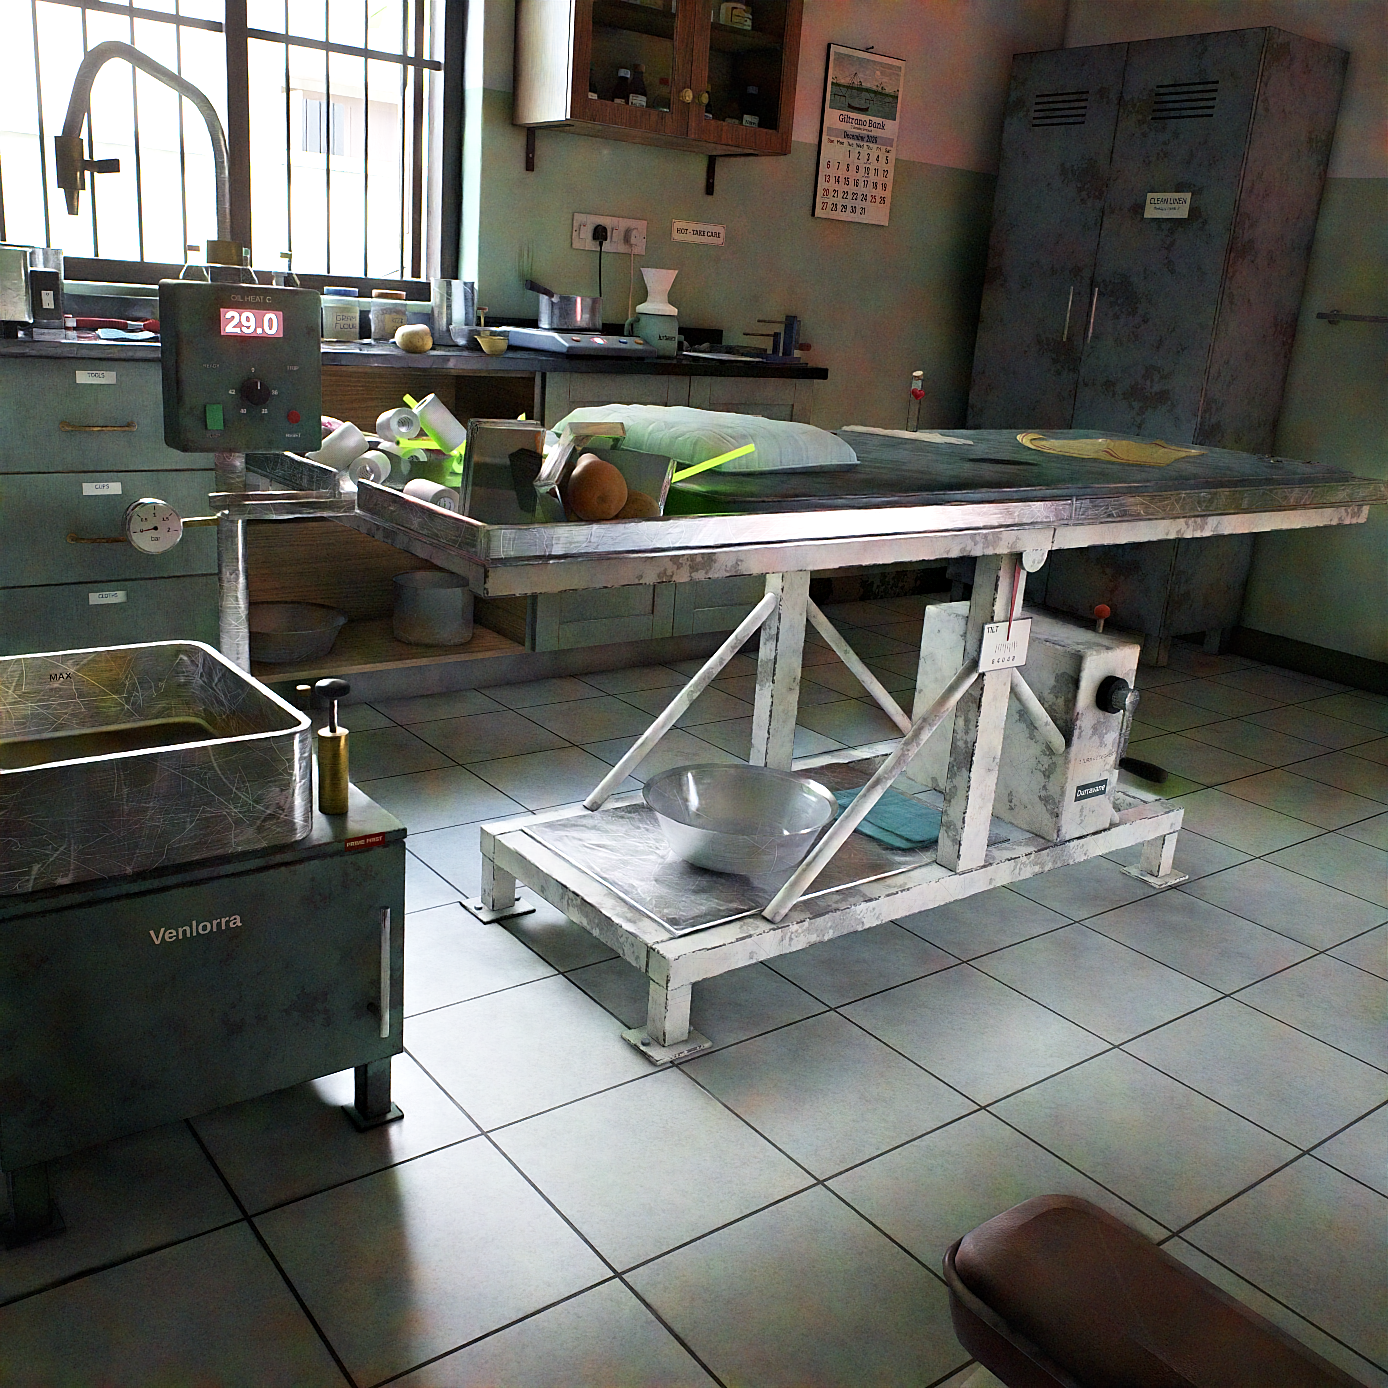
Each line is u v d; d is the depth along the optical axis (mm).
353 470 1788
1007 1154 1726
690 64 3517
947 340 4784
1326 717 3832
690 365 3520
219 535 1753
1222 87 3817
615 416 1961
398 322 3378
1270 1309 1487
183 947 1458
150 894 1420
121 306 3090
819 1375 1348
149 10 3090
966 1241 464
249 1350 1325
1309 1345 1439
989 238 4527
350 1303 1395
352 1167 1605
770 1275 1481
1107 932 2376
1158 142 3994
